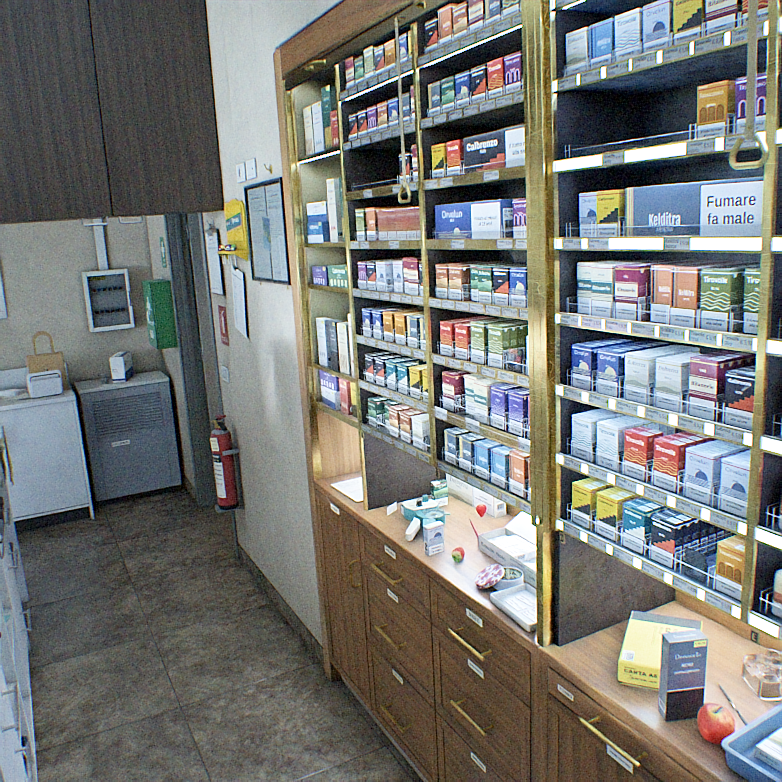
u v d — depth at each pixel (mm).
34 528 4761
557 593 1584
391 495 2489
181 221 4615
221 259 3565
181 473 5461
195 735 2693
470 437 1870
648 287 1287
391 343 2098
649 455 1321
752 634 1131
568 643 1618
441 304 1826
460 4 1602
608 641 1615
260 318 3141
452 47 1614
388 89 2052
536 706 1660
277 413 3128
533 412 1513
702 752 1255
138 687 3004
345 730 2682
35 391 4648
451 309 1784
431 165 1824
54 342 5100
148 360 5423
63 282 5061
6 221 2971
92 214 3121
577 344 1442
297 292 2632
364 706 2800
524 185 1831
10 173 2948
